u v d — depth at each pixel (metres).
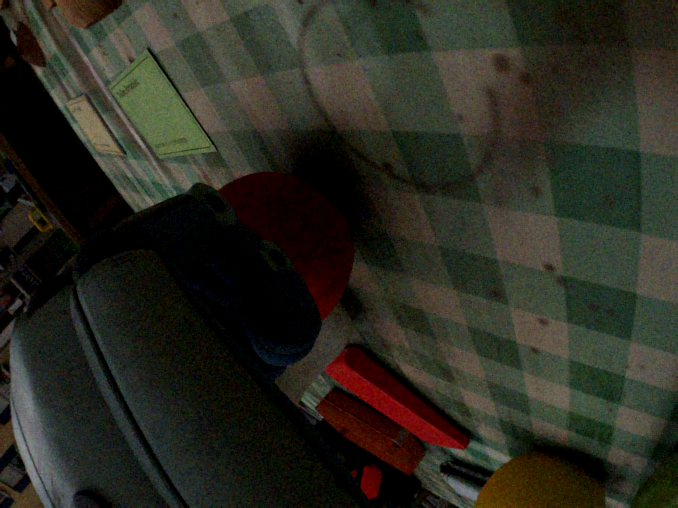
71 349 0.051
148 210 0.068
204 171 0.260
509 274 0.143
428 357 0.242
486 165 0.117
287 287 0.087
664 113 0.070
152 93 0.226
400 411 0.310
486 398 0.232
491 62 0.092
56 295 0.058
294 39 0.128
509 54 0.087
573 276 0.122
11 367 0.060
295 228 0.149
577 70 0.079
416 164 0.136
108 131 0.342
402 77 0.113
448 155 0.124
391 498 0.628
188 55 0.174
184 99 0.207
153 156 0.309
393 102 0.122
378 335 0.268
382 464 0.604
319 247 0.151
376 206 0.168
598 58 0.073
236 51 0.151
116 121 0.312
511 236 0.130
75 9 0.128
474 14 0.085
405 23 0.099
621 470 0.187
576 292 0.126
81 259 0.054
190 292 0.056
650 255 0.096
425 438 0.343
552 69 0.083
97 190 1.779
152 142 0.285
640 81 0.070
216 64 0.166
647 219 0.090
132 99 0.253
